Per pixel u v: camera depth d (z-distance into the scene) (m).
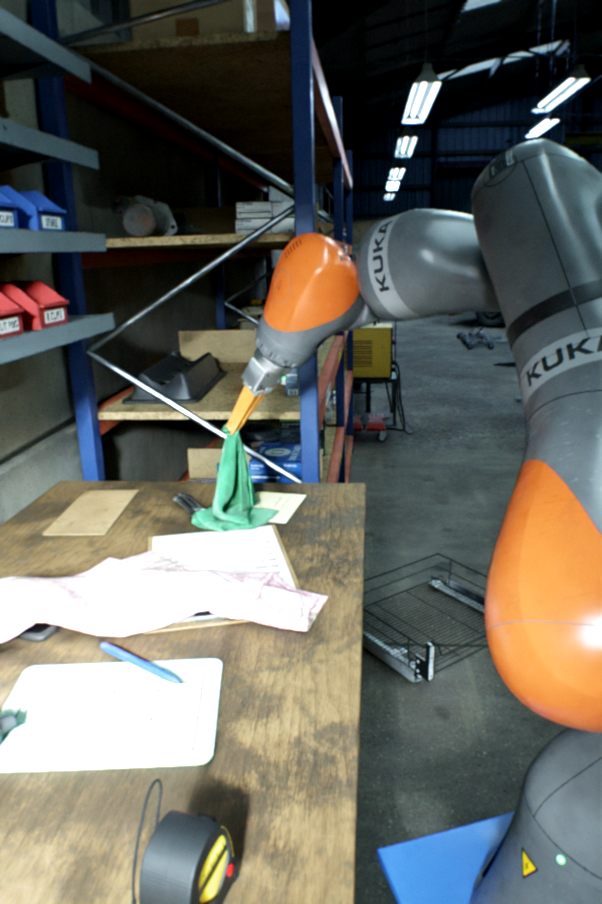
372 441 4.997
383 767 1.827
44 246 1.027
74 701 0.732
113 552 1.115
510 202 0.615
